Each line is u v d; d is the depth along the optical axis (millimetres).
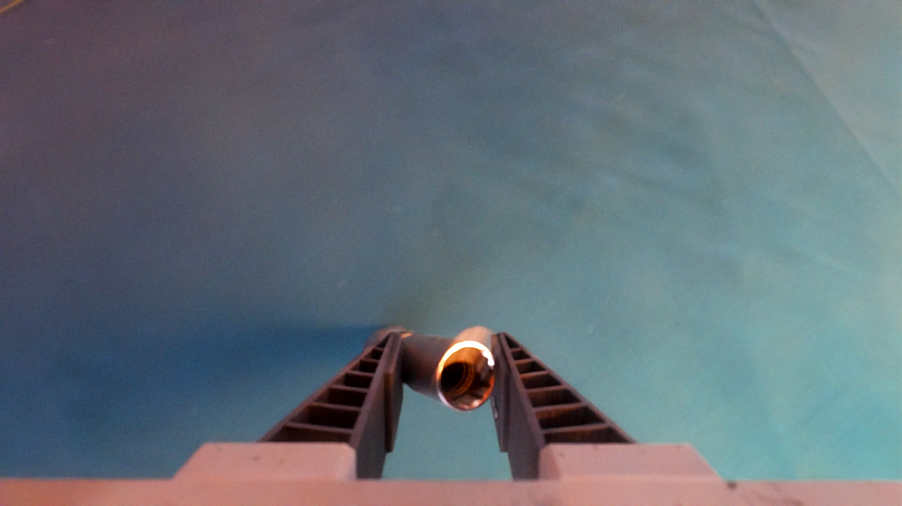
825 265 242
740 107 249
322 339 225
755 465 230
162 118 231
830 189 247
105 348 219
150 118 231
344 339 225
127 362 219
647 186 241
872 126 252
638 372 231
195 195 228
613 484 64
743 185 244
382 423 127
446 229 233
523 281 233
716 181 244
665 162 243
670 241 239
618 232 238
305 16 241
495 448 224
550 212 237
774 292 239
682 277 237
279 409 220
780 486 64
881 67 256
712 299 237
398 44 242
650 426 229
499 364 136
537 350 230
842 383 236
